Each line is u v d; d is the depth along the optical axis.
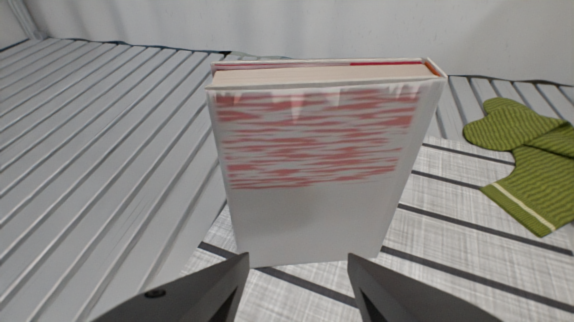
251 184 0.207
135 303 0.080
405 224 0.326
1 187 0.369
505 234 0.317
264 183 0.207
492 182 0.373
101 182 0.375
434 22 0.537
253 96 0.160
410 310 0.077
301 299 0.267
